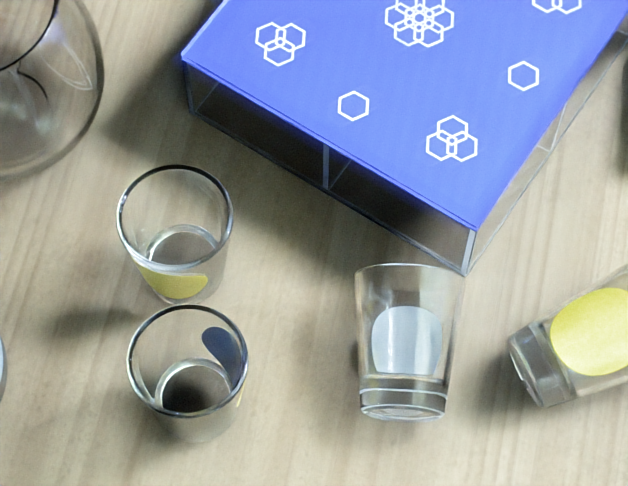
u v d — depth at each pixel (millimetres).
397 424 678
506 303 699
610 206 718
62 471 670
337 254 709
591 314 653
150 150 730
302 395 683
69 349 692
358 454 673
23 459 673
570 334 652
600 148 729
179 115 737
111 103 740
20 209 719
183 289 671
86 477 669
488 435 676
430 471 670
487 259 708
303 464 671
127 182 724
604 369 652
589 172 724
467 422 678
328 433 676
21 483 669
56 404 682
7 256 710
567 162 727
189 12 759
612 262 707
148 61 749
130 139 732
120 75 746
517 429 677
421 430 677
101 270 707
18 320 697
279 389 684
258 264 707
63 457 673
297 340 693
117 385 685
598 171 725
